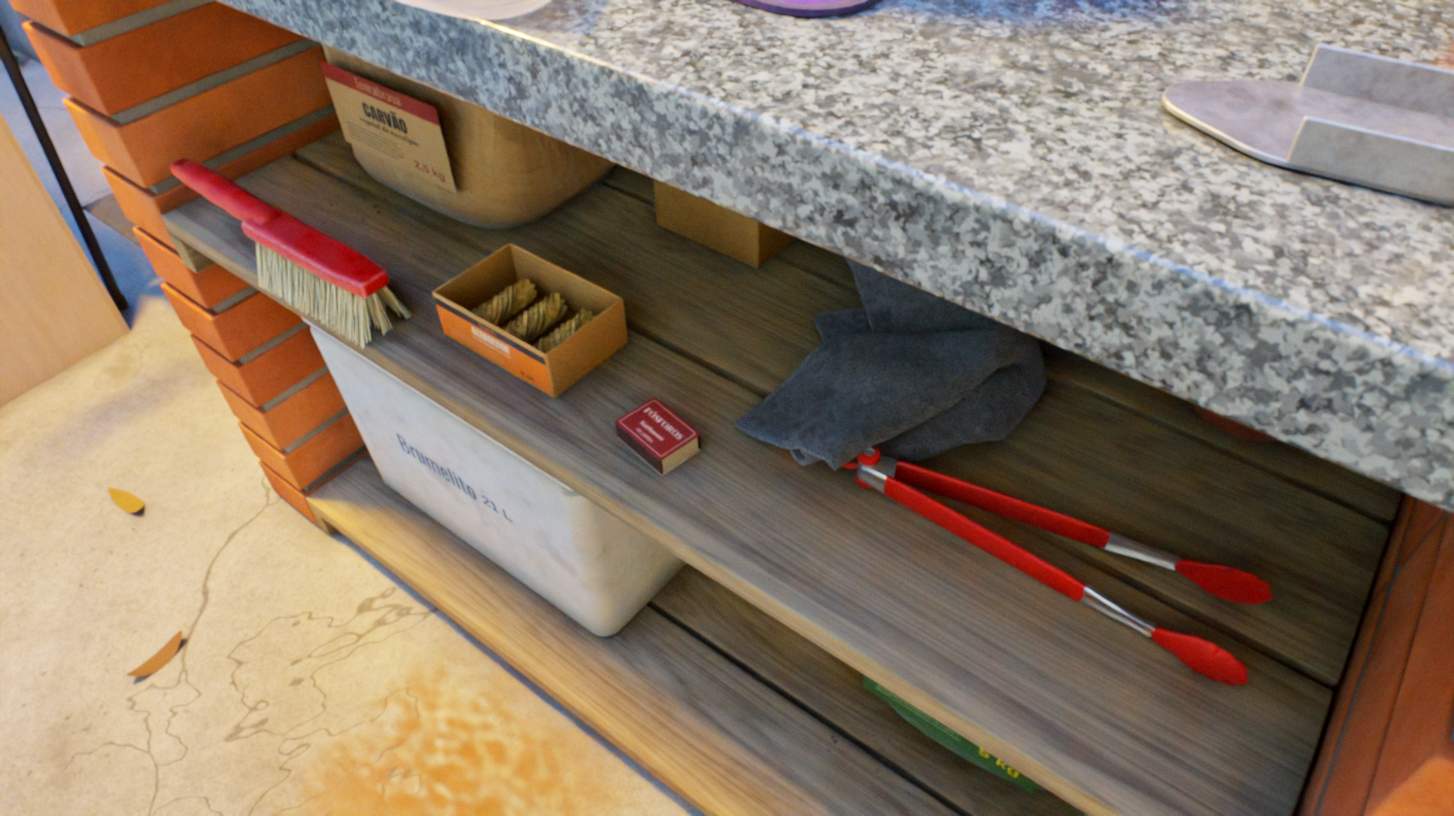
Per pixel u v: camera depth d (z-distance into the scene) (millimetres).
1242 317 234
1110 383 735
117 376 1496
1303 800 505
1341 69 295
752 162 307
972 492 631
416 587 1130
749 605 1100
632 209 914
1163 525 634
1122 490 656
